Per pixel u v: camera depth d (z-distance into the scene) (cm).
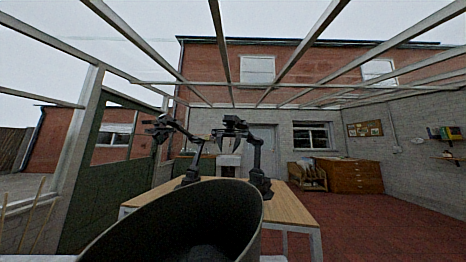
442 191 149.7
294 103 303.9
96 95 100.2
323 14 58.0
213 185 29.4
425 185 163.3
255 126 316.4
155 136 51.9
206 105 293.8
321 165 239.6
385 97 208.0
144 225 17.1
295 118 295.4
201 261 21.8
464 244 104.1
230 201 28.3
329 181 217.9
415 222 132.5
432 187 157.4
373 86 137.9
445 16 54.9
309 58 332.0
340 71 111.3
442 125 150.9
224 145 279.2
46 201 73.8
